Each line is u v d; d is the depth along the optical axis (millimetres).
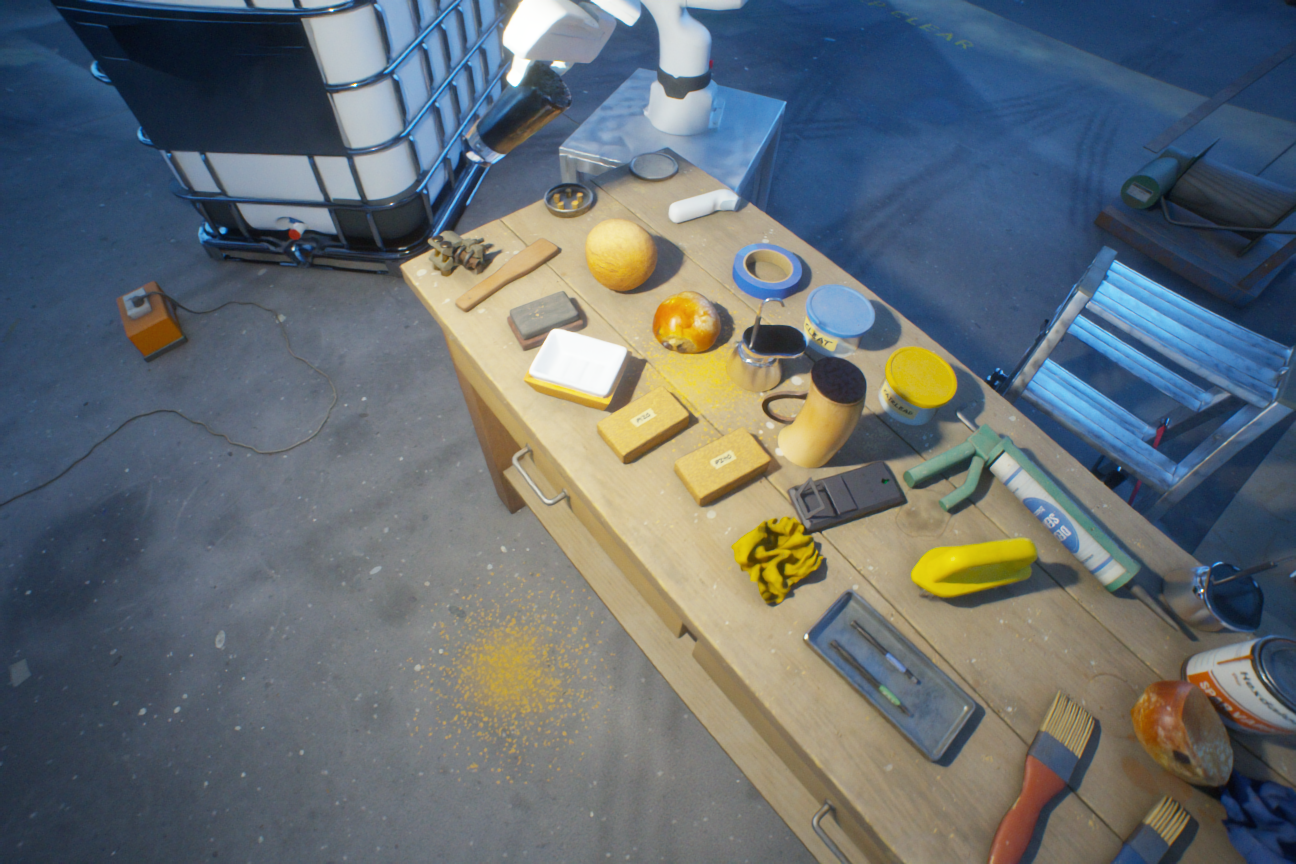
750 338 868
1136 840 562
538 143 2703
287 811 1248
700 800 1292
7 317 2104
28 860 1191
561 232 1093
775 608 721
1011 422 877
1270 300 2256
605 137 1383
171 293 2175
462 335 953
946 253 2337
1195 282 2297
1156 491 1153
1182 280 2316
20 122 2920
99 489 1694
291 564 1586
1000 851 555
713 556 758
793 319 983
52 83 3173
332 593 1545
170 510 1662
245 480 1726
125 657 1422
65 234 2391
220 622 1486
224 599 1521
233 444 1795
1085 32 3807
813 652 691
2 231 2400
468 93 2263
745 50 3320
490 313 979
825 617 710
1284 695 565
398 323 2076
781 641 699
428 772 1313
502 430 1394
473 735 1363
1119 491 1737
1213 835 577
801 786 1119
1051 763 599
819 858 1045
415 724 1372
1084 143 2922
